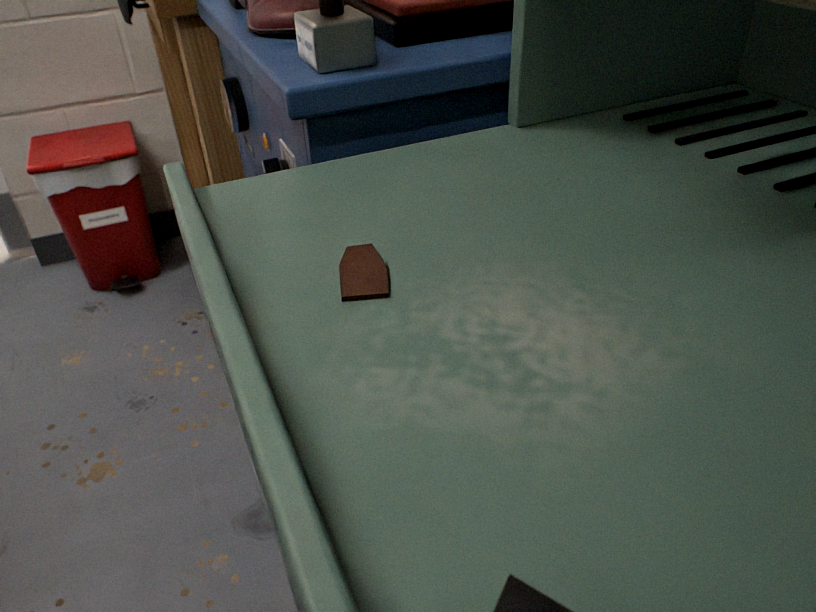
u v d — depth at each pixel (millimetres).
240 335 333
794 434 297
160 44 1819
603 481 280
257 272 430
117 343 1757
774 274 402
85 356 1717
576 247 438
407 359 351
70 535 1265
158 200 2149
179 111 1932
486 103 694
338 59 618
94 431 1491
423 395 328
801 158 533
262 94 798
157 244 2193
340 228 474
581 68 613
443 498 276
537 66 594
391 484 283
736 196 488
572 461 289
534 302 389
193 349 1721
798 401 313
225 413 1520
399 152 585
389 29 687
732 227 451
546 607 231
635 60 633
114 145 1781
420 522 267
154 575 1187
